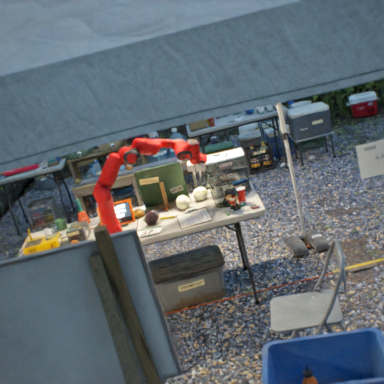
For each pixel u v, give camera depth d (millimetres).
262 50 1522
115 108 1539
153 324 2024
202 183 7519
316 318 3113
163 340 2059
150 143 4074
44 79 1509
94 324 2001
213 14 1532
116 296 1910
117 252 1887
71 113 1536
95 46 1529
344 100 10117
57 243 4220
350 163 6870
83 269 1903
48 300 1942
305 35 1517
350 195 5914
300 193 6299
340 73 1548
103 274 1847
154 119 1552
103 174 4031
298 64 1536
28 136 1549
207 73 1530
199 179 7736
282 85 1547
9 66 1544
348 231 5116
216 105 1549
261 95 1550
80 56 1499
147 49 1502
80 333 2012
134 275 1931
